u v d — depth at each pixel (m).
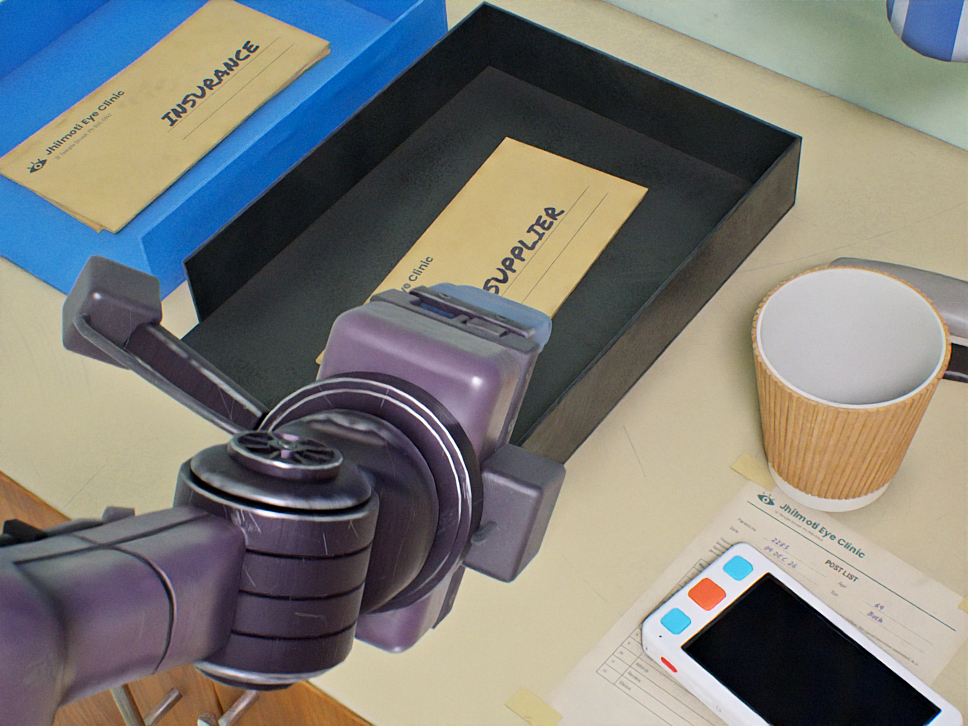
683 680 0.884
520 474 0.501
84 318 0.501
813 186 1.126
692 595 0.901
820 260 1.083
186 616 0.369
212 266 1.054
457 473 0.475
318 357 1.045
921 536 0.942
